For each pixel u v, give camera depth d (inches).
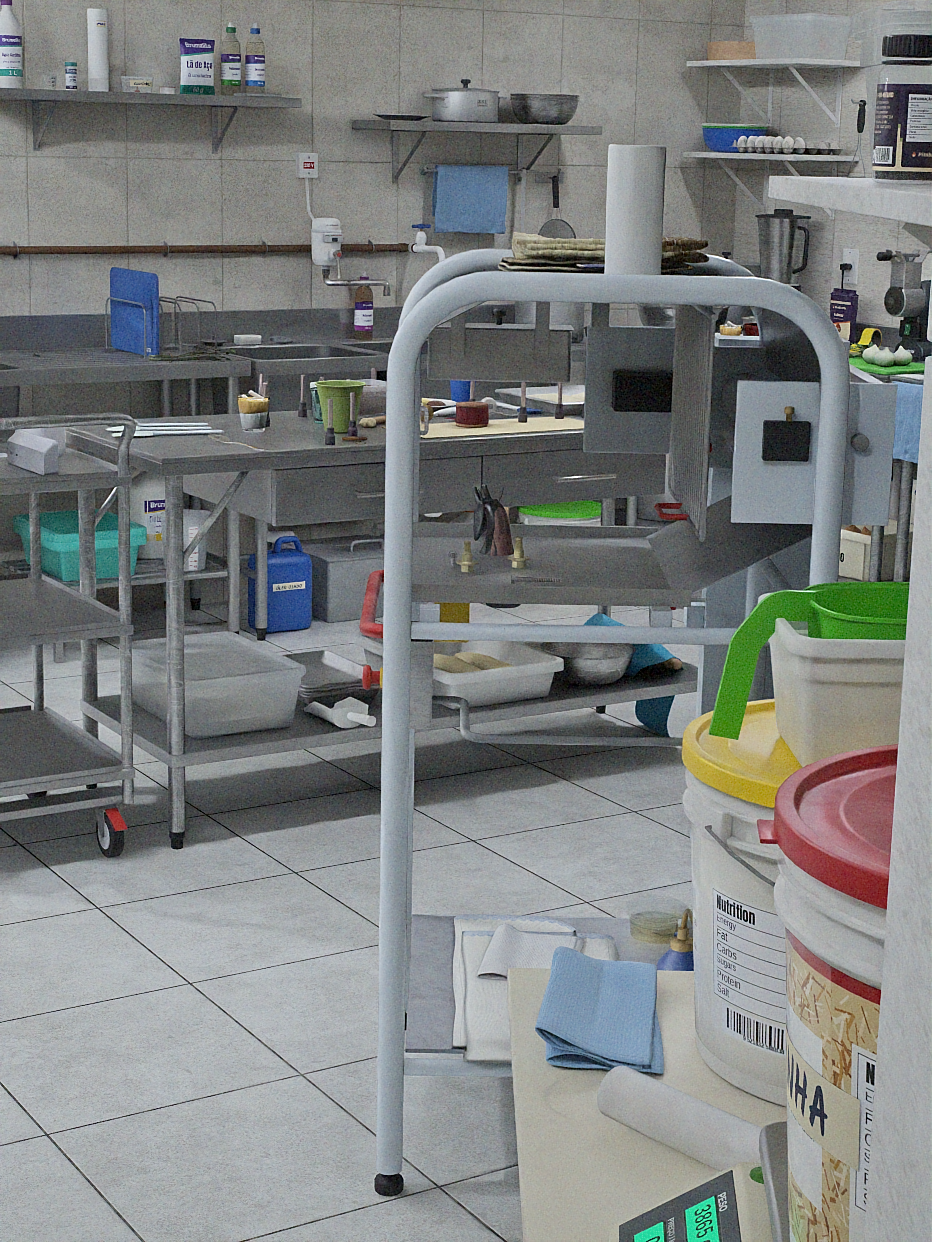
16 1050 142.95
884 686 63.61
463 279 112.94
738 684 66.07
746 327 278.04
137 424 190.03
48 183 257.23
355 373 261.13
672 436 136.30
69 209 259.29
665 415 139.86
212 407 274.84
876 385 116.54
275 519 181.16
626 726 226.01
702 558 125.79
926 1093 34.86
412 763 143.55
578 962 73.80
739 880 65.24
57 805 177.59
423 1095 137.68
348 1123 133.52
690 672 214.21
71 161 258.21
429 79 282.08
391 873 120.01
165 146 264.25
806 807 47.04
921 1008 35.34
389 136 280.61
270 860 181.60
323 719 193.71
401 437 114.49
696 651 260.26
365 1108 135.64
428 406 199.68
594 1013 71.02
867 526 274.78
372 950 162.04
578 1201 59.90
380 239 282.99
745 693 66.16
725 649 143.41
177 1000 151.83
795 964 45.99
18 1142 129.98
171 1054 142.91
